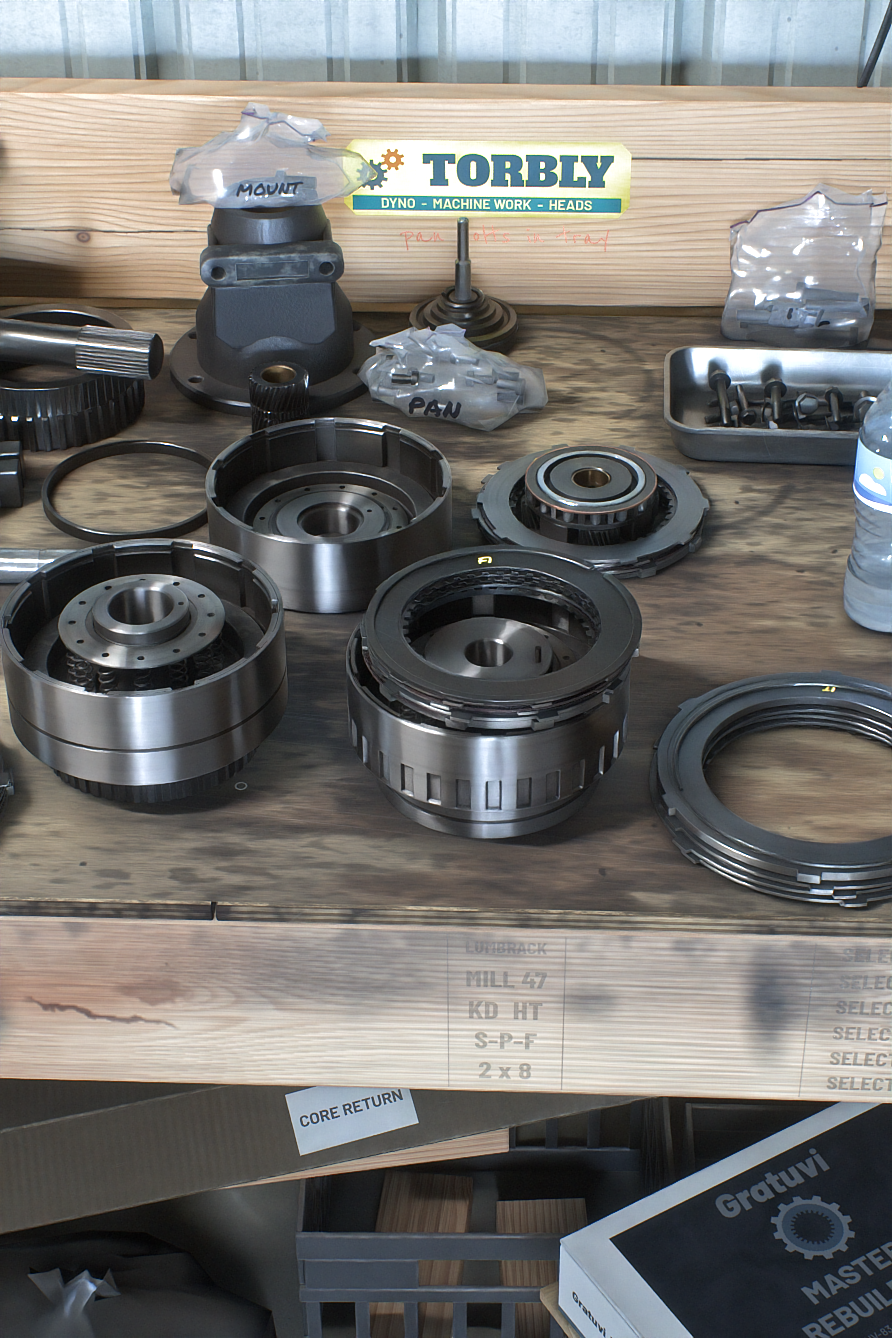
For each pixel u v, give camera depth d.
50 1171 1.924
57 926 1.415
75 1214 1.902
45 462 1.822
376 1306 2.250
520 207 1.965
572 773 1.421
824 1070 1.457
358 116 1.925
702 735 1.496
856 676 1.585
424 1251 2.027
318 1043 1.463
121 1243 2.125
